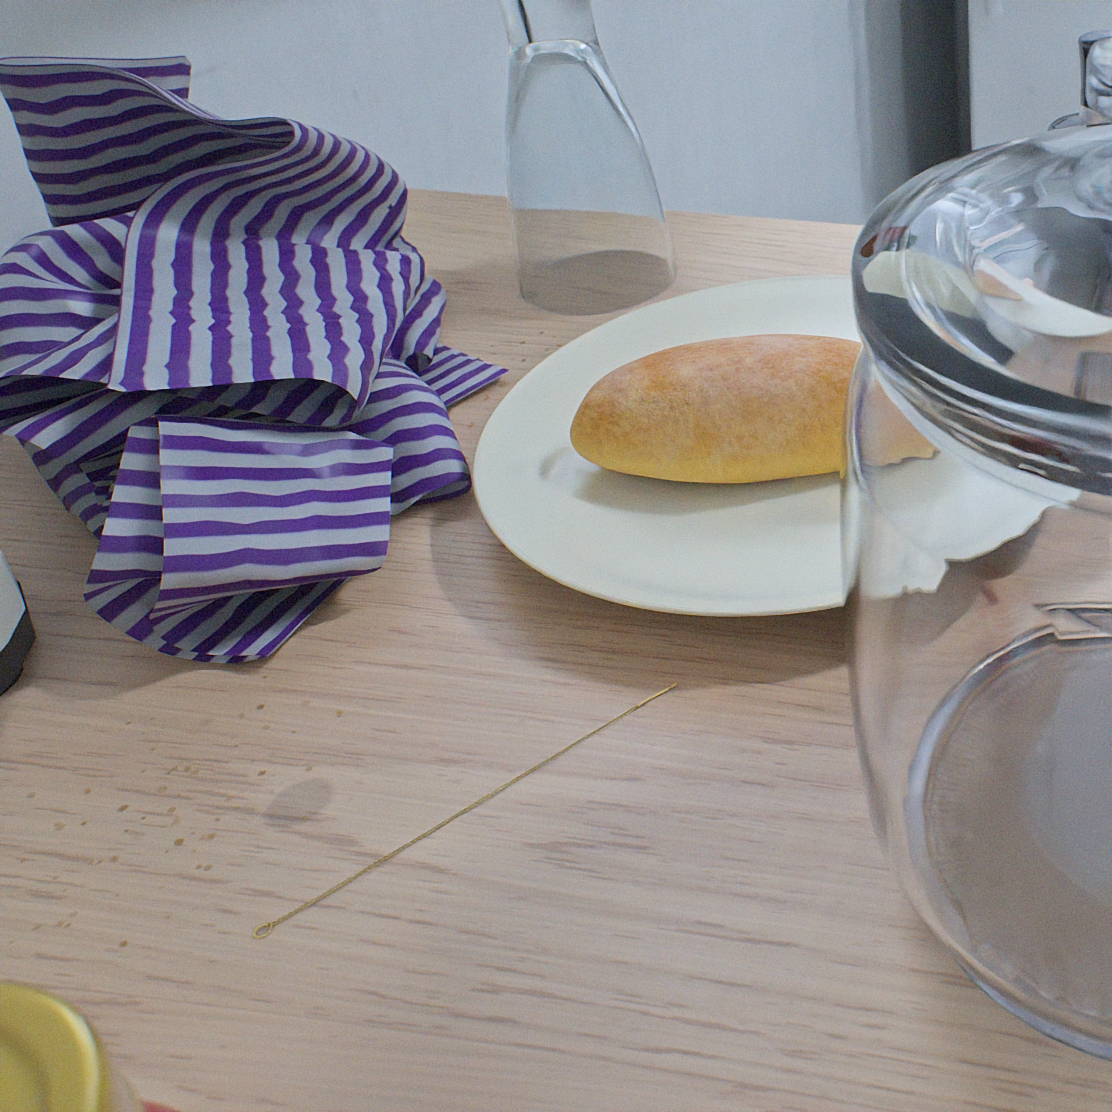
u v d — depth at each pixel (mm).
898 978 279
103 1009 281
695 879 300
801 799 319
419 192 642
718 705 346
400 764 332
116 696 355
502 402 438
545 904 296
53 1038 160
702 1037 269
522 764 330
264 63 715
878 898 295
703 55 1258
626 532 396
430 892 300
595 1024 272
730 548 391
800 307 509
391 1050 270
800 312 508
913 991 277
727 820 314
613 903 296
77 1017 163
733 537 396
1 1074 158
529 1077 264
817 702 346
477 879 302
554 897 298
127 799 326
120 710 351
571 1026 272
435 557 401
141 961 289
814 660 359
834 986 278
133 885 305
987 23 1660
